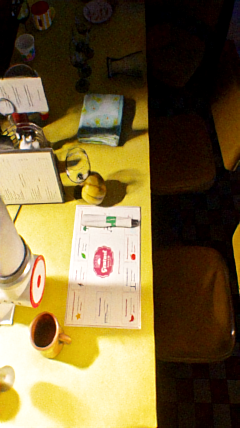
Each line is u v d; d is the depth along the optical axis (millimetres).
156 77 1881
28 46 1506
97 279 1024
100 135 1219
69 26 1581
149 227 1096
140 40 1517
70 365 918
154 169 1547
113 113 1264
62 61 1473
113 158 1226
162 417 1687
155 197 2262
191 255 1352
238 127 1294
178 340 1209
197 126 1653
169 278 1310
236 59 1366
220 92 1463
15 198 1123
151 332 949
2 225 648
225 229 2138
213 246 2089
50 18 1567
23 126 1208
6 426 858
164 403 1715
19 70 1311
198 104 2625
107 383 894
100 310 981
